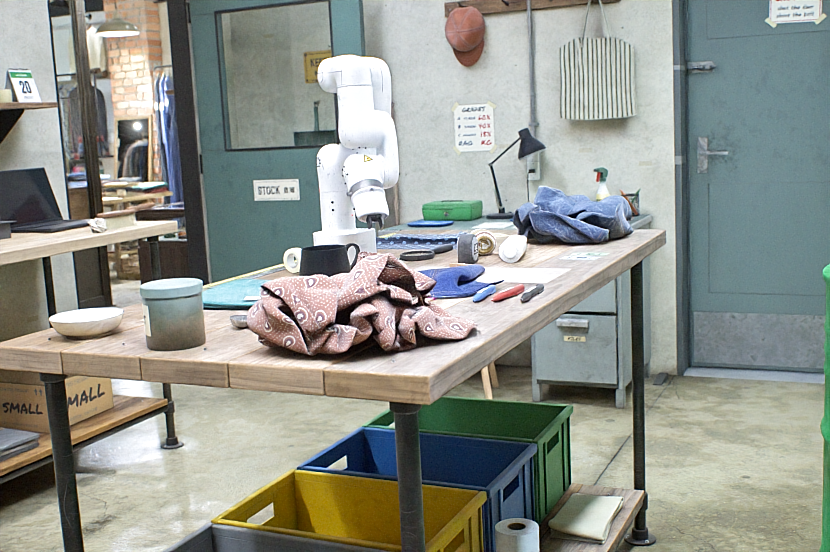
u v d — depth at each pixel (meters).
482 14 4.650
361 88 2.173
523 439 2.511
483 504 2.204
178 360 1.466
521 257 2.323
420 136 4.886
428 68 4.810
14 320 3.972
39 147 4.073
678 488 3.183
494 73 4.672
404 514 1.404
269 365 1.400
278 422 4.139
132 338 1.633
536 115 4.619
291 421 4.143
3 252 3.038
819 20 4.171
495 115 4.704
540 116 4.611
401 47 4.852
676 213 4.419
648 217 4.390
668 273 4.477
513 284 1.959
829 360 1.835
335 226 2.330
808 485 3.142
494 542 2.250
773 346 4.473
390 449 2.645
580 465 3.443
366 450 2.679
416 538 1.407
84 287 6.977
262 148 4.857
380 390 1.327
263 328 1.431
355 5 4.521
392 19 4.848
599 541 2.433
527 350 4.830
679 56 4.303
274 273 2.278
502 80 4.661
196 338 1.535
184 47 4.942
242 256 5.014
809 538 2.759
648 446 3.598
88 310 1.732
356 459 2.641
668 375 4.539
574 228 2.461
